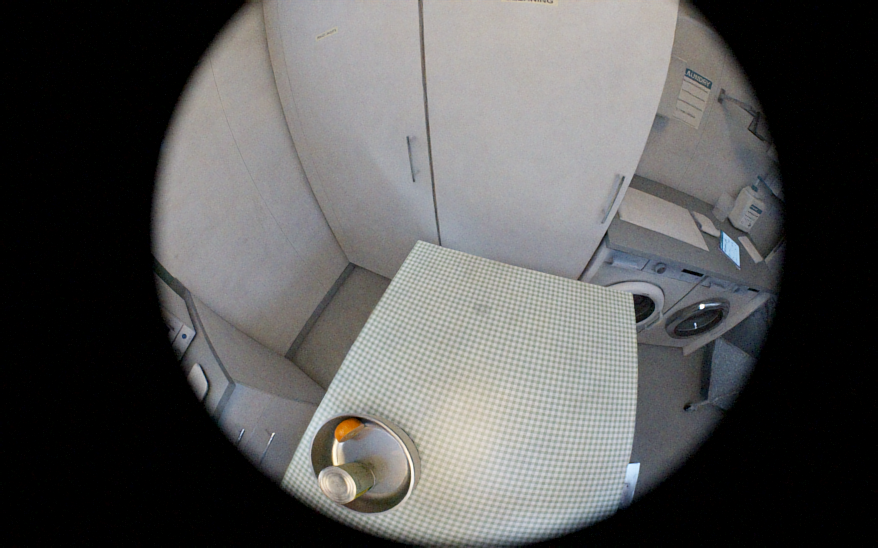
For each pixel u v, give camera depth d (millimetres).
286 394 486
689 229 664
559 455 284
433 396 398
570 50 360
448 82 509
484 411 375
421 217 909
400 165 758
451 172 710
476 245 911
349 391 383
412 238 1033
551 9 307
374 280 1554
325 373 1014
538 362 453
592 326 509
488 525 172
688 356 957
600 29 298
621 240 629
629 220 697
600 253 692
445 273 646
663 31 229
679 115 679
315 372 1004
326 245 1309
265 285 862
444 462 287
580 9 283
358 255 1400
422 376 431
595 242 694
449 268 660
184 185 369
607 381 394
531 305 568
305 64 548
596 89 399
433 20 394
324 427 267
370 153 763
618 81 363
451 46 437
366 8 385
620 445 268
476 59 446
